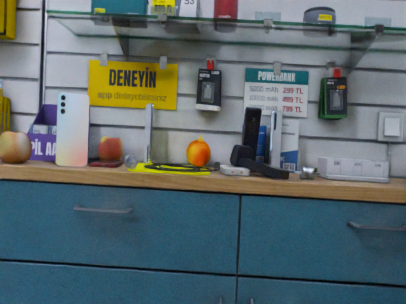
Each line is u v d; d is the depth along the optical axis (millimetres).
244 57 1230
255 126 1115
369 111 1223
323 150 1229
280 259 880
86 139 976
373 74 1221
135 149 1245
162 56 1231
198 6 1102
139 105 1237
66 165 960
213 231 882
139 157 1245
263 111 1227
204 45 1233
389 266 873
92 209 851
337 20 1221
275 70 1222
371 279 875
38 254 894
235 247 882
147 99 1236
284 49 1227
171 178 877
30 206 893
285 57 1227
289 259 879
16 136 924
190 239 884
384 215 872
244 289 883
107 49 1241
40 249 894
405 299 874
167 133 1241
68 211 890
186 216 883
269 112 1226
